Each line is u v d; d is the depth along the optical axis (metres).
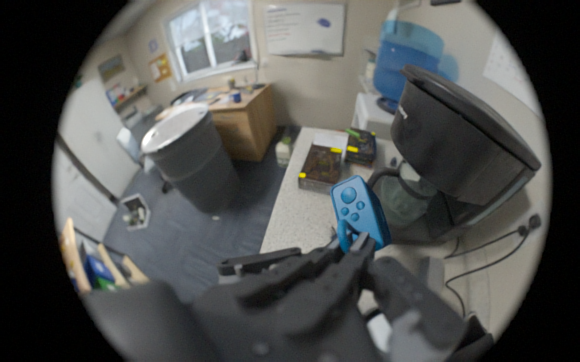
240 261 0.086
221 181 1.224
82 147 0.588
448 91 0.088
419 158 0.156
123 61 0.894
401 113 0.172
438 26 0.280
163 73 1.404
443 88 0.092
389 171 0.255
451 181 0.131
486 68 0.151
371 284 0.065
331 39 1.060
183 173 0.904
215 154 1.062
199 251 1.118
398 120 0.182
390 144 0.535
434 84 0.100
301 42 1.134
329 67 1.318
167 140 0.749
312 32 1.032
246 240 1.210
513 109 0.106
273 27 1.021
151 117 1.757
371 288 0.065
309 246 0.321
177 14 0.727
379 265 0.063
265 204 1.425
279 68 1.413
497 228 0.170
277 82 1.557
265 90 1.438
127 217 1.195
